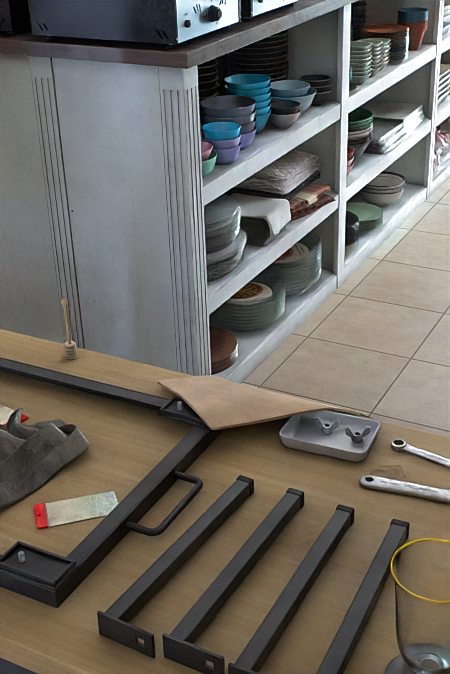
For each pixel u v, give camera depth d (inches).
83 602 43.69
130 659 40.56
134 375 62.13
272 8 116.10
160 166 106.96
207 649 40.92
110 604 43.52
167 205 108.67
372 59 153.52
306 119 134.15
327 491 50.51
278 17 115.09
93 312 121.25
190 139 104.61
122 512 47.88
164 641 40.12
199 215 109.67
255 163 120.23
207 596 42.38
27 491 51.03
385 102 185.74
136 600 42.36
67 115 110.08
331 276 153.79
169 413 55.49
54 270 121.37
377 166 161.69
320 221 143.50
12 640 41.76
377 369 131.79
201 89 132.47
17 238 122.07
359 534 47.33
